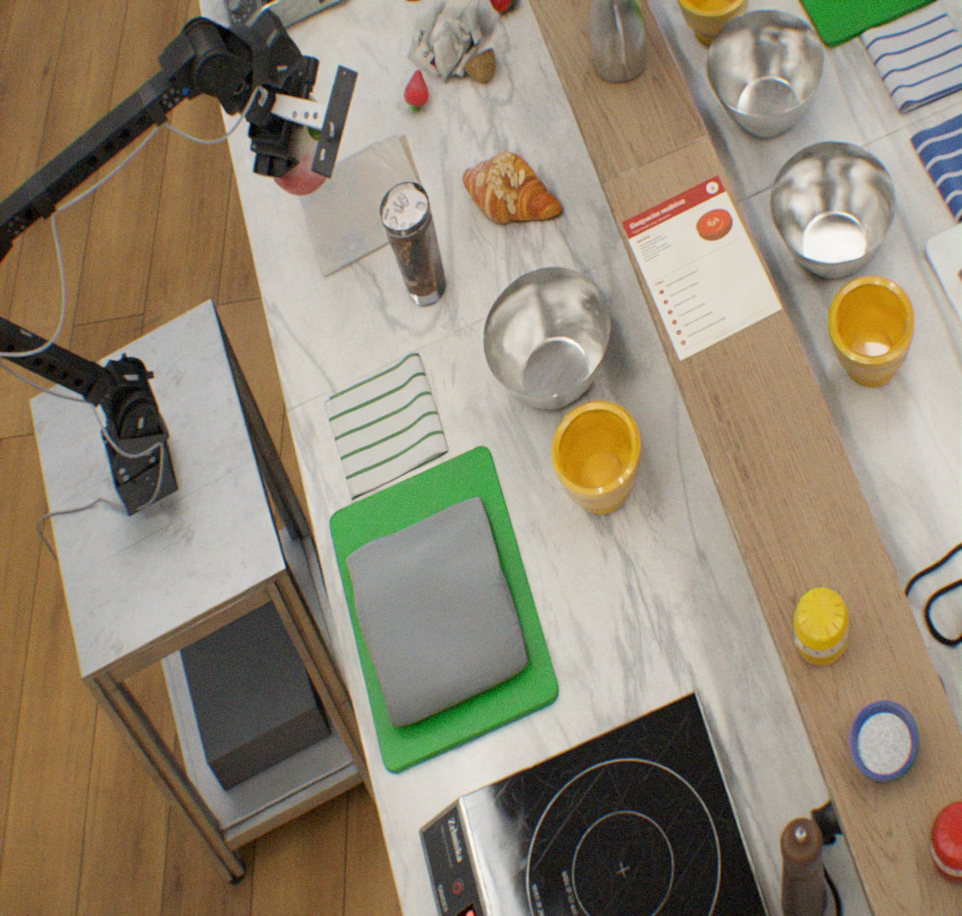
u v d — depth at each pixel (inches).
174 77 84.78
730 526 78.15
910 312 83.49
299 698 113.69
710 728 76.01
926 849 67.90
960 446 82.77
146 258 149.98
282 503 121.74
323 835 119.38
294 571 123.50
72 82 163.93
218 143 154.99
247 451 101.57
